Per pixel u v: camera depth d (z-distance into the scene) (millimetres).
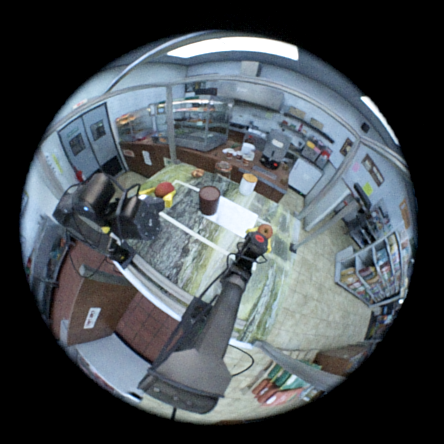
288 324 1019
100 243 292
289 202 2181
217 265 553
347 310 952
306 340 820
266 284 524
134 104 1014
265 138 1844
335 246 1774
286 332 953
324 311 1059
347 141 884
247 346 348
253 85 900
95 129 1711
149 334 808
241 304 466
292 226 737
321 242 1770
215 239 622
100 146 1105
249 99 1226
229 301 169
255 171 973
